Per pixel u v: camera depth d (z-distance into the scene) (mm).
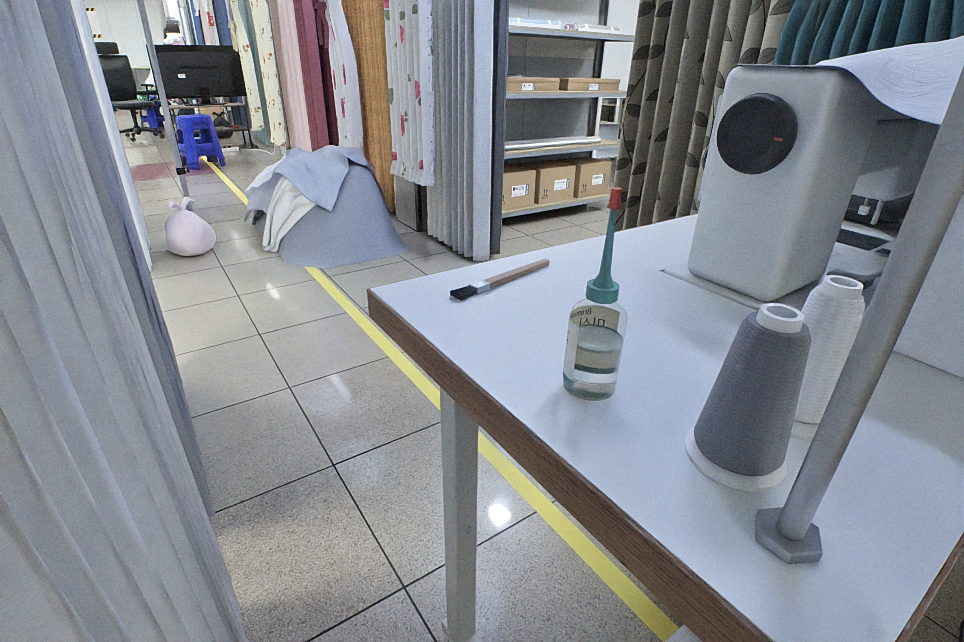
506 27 2347
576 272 666
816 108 481
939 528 302
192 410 1568
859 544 292
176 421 1040
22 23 382
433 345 489
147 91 6590
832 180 537
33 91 354
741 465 326
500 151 2576
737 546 290
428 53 2372
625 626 996
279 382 1717
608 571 1106
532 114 3506
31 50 391
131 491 338
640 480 336
